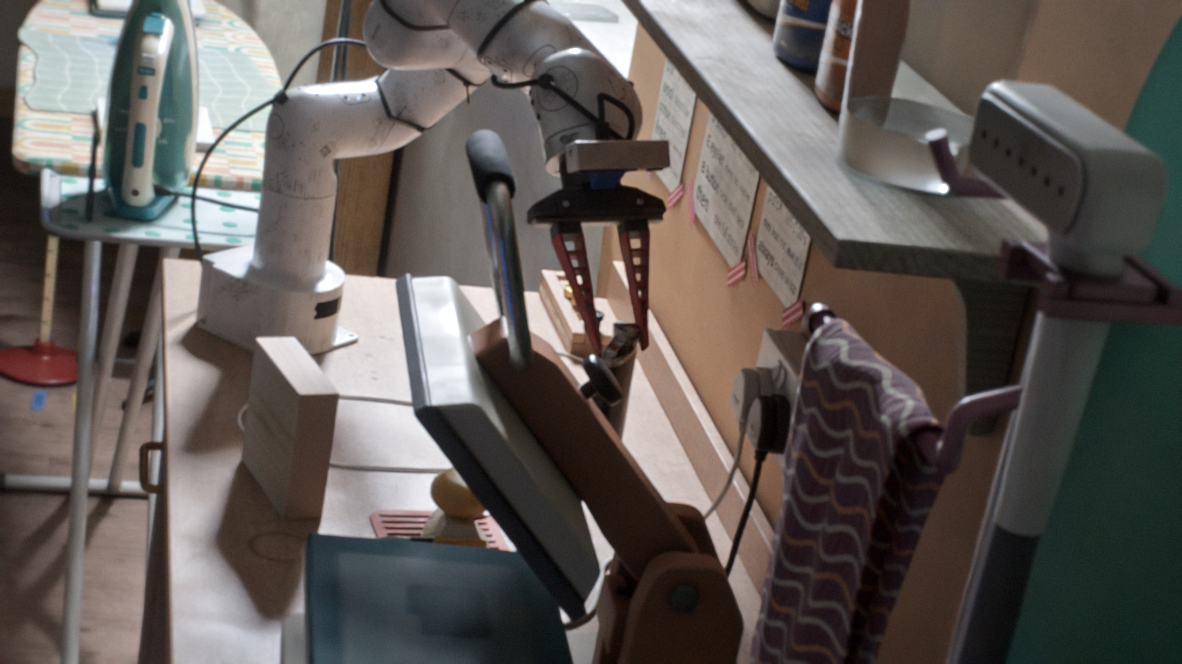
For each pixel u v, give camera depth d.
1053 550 1.461
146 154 2.576
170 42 2.577
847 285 1.892
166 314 2.393
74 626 3.176
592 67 1.977
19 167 2.763
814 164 1.463
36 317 4.561
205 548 1.912
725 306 2.237
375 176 4.586
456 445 1.462
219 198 2.764
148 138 2.566
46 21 3.352
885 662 1.732
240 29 3.499
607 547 2.043
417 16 2.121
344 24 2.758
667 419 2.351
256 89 3.191
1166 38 1.369
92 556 3.658
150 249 5.040
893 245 1.328
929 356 1.699
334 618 1.625
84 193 2.698
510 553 1.769
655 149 1.921
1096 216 0.925
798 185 1.411
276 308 2.316
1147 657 1.324
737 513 2.085
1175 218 1.338
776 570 1.287
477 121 3.740
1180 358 1.317
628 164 1.911
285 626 1.750
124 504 3.850
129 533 3.754
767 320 2.099
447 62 2.175
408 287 1.648
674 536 1.627
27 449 3.987
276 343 2.038
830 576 1.221
